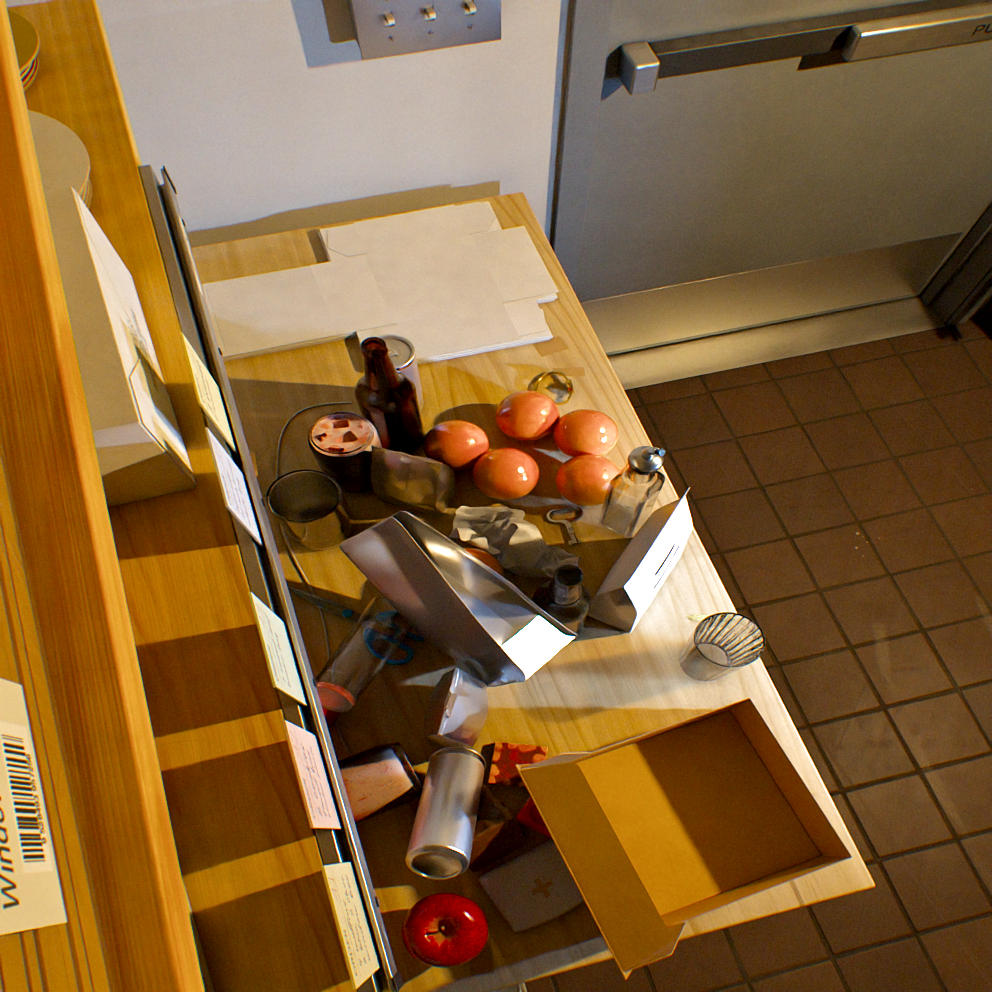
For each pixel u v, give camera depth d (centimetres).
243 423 129.0
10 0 104.0
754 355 241.3
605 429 121.3
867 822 190.0
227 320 135.1
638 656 114.8
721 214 192.7
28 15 99.6
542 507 123.8
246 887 61.2
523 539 115.4
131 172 89.6
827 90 164.7
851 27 147.5
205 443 76.2
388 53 118.1
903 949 179.5
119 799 33.8
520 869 102.4
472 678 101.9
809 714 199.8
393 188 147.6
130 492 72.0
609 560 120.5
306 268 139.6
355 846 63.2
